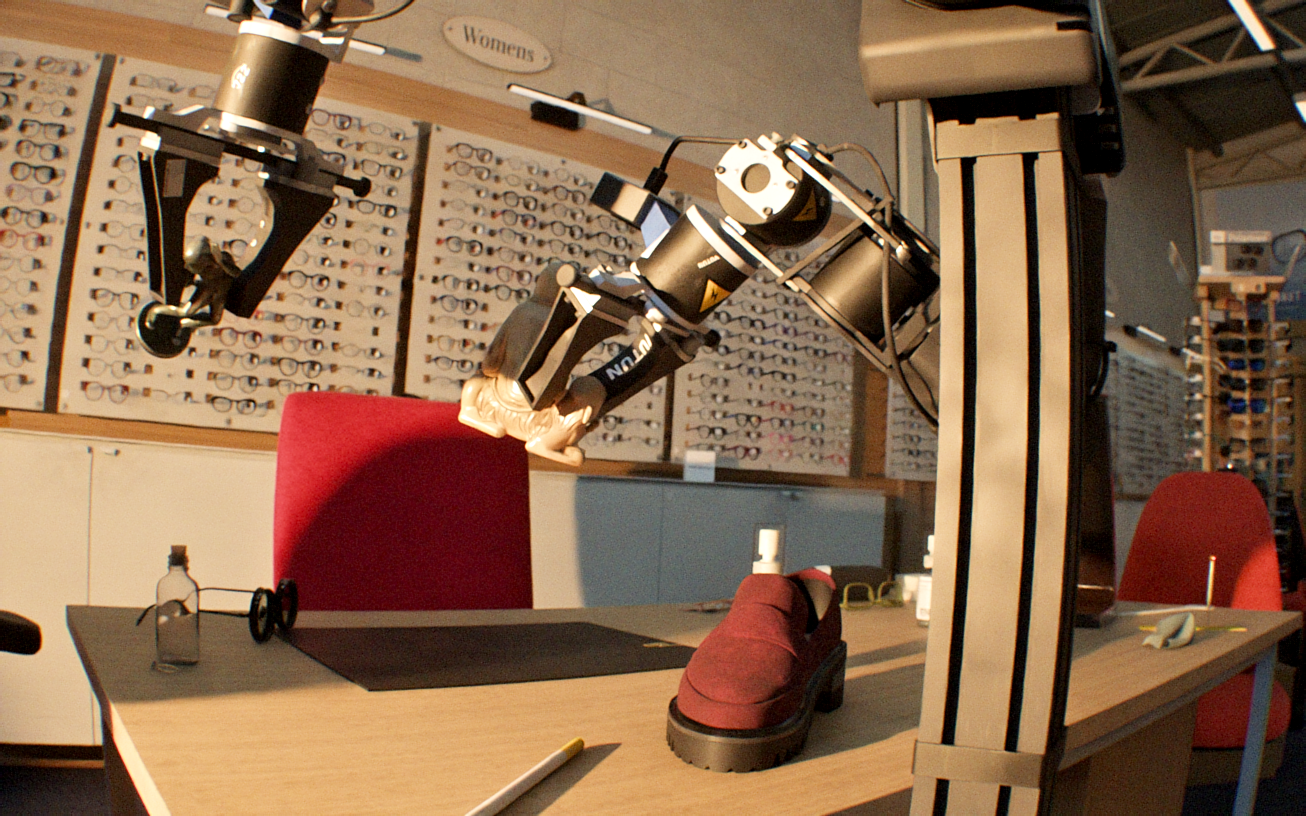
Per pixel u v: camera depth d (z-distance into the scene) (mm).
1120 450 5979
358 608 1524
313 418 1552
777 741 579
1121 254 6455
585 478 2987
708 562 3279
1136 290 6619
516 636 1038
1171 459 6682
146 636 803
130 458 2081
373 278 2713
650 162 3552
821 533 3658
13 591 1860
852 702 778
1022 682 393
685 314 578
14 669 1843
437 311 2849
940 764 398
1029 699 382
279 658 796
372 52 2841
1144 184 6912
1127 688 802
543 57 3249
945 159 424
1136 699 772
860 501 3815
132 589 2067
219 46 2489
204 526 2202
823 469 3947
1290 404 2688
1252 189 7359
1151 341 6787
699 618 1299
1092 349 530
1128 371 6112
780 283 565
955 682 410
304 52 446
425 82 2949
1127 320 6462
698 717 590
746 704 581
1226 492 2035
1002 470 400
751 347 3694
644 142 3559
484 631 1056
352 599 1522
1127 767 1057
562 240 3147
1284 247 7105
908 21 393
